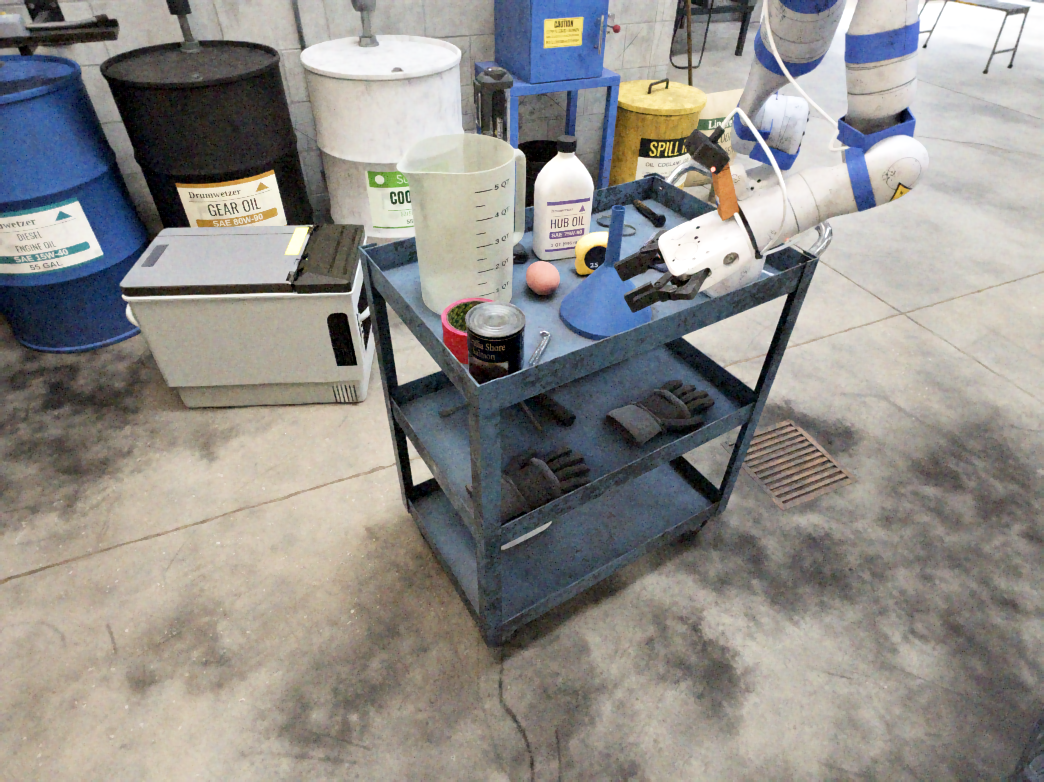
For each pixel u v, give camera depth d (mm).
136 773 1266
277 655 1458
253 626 1510
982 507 1832
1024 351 2423
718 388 1481
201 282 1766
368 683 1413
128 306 1880
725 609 1569
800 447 2004
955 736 1350
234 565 1637
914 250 3031
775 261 1221
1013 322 2574
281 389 2051
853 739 1342
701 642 1502
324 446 1967
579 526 1591
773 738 1341
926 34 6836
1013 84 5363
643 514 1623
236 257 1880
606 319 1025
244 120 2077
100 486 1827
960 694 1419
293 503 1795
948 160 3956
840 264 2911
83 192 2056
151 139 2046
